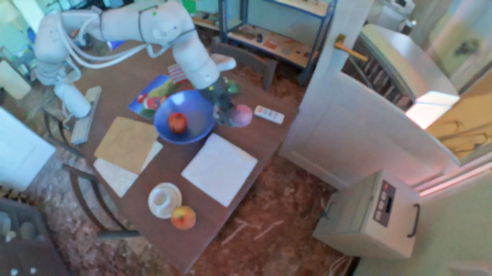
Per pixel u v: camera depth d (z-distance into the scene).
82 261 0.915
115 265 0.960
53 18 0.195
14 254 0.447
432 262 0.446
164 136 0.604
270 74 0.788
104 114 0.715
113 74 0.862
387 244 0.548
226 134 0.683
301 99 1.803
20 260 0.460
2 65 1.255
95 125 0.683
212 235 0.507
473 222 0.344
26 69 1.730
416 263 0.533
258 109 0.730
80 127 0.640
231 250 1.109
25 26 1.935
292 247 1.127
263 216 1.236
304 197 1.311
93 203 1.172
